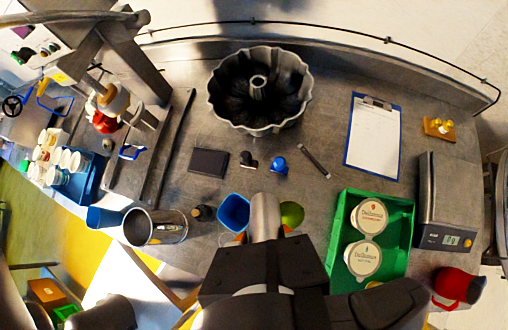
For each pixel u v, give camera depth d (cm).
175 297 54.9
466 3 17.0
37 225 160.4
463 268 29.8
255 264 13.9
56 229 152.0
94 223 41.3
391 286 6.6
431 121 38.8
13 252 162.0
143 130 51.0
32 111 56.5
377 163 41.0
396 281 6.9
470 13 18.2
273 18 43.7
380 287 6.8
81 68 24.6
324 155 43.9
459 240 29.3
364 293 6.8
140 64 38.4
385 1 28.1
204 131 50.4
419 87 42.0
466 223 28.0
